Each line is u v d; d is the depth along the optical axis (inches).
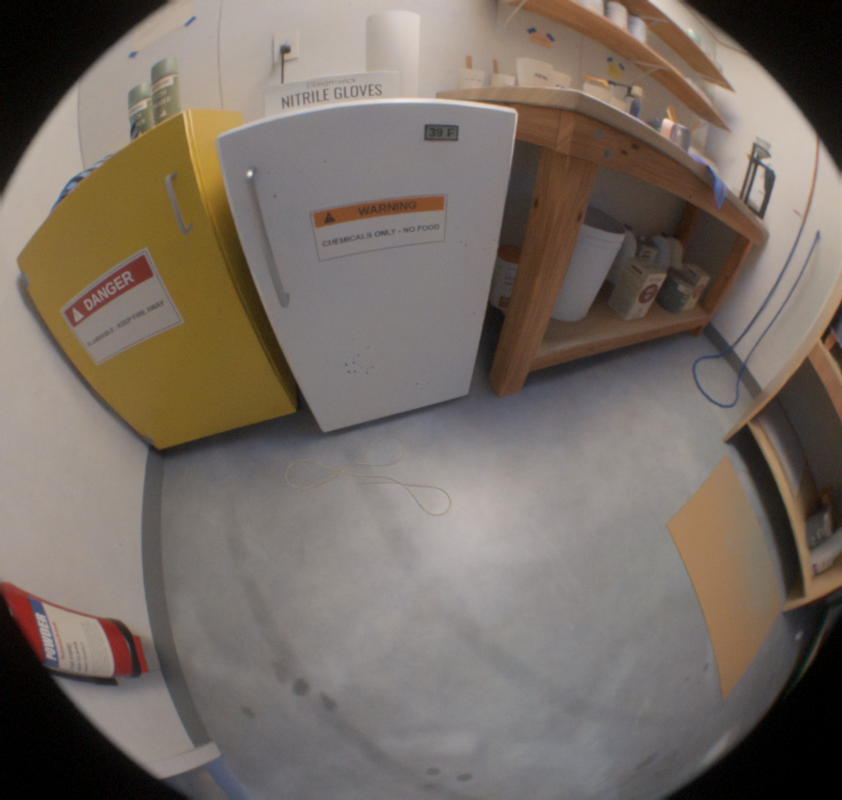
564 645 20.72
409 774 10.90
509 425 36.96
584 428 36.77
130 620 12.13
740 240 30.16
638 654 18.10
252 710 13.96
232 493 29.89
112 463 19.76
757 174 18.53
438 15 12.68
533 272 24.77
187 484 29.70
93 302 12.40
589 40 14.13
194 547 25.00
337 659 20.09
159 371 21.08
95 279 11.35
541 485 32.10
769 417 28.53
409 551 27.66
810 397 22.45
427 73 20.30
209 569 23.81
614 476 32.43
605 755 8.93
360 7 10.02
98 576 11.05
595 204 41.79
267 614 22.05
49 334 10.55
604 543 27.38
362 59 16.97
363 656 20.59
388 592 24.96
